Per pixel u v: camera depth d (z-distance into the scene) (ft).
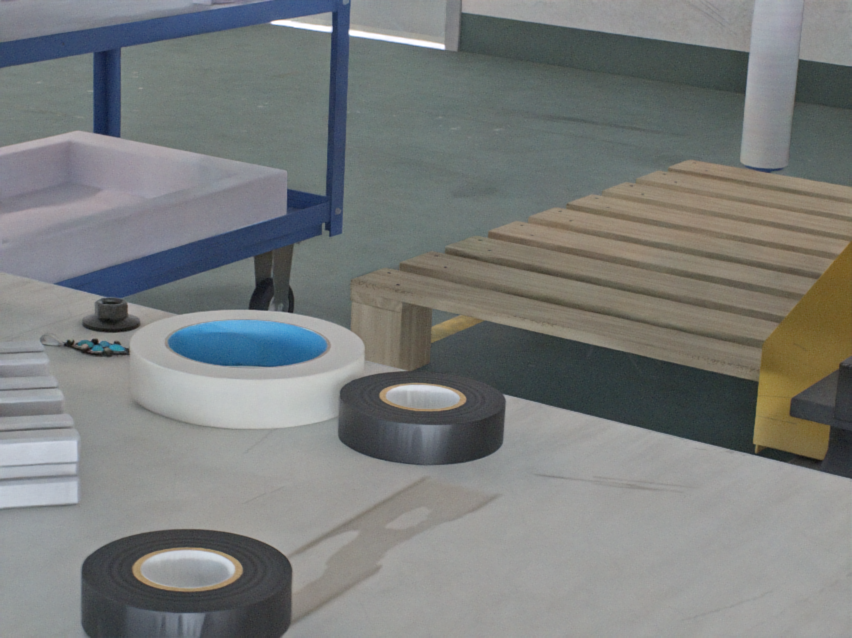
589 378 11.132
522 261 11.534
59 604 2.538
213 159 11.435
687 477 3.056
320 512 2.860
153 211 10.354
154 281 10.370
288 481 2.966
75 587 2.587
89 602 2.440
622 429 3.244
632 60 20.089
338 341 3.345
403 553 2.738
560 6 20.382
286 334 3.429
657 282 11.248
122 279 10.073
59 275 9.844
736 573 2.726
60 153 11.707
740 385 11.139
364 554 2.728
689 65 19.778
